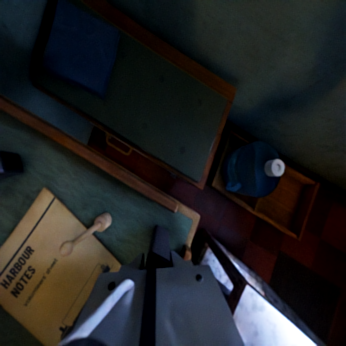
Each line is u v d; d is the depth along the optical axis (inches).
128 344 3.52
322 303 40.51
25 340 9.96
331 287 40.56
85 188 10.20
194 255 39.54
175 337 3.63
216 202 39.94
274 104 24.70
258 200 35.95
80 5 20.90
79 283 9.96
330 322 40.43
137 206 10.33
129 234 10.28
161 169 39.48
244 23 17.28
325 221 41.00
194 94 21.36
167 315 4.08
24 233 9.86
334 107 20.63
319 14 14.22
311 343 18.58
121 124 20.91
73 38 19.74
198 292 4.71
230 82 25.50
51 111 25.88
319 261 40.79
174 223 10.42
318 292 40.42
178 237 10.42
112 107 20.89
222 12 17.48
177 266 6.13
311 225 40.85
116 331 3.76
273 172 24.76
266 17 15.95
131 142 21.32
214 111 21.44
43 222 9.90
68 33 19.70
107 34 19.88
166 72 21.24
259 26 16.84
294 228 37.96
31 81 21.60
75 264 9.96
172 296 4.58
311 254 40.74
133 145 22.05
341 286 40.90
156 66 21.20
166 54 22.48
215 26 19.12
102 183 10.25
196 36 21.61
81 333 3.14
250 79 22.97
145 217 10.34
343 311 40.83
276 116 26.73
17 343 9.94
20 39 19.17
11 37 18.41
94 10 22.01
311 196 36.80
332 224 41.05
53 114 26.43
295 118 25.06
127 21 22.31
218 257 26.57
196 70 22.63
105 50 19.88
